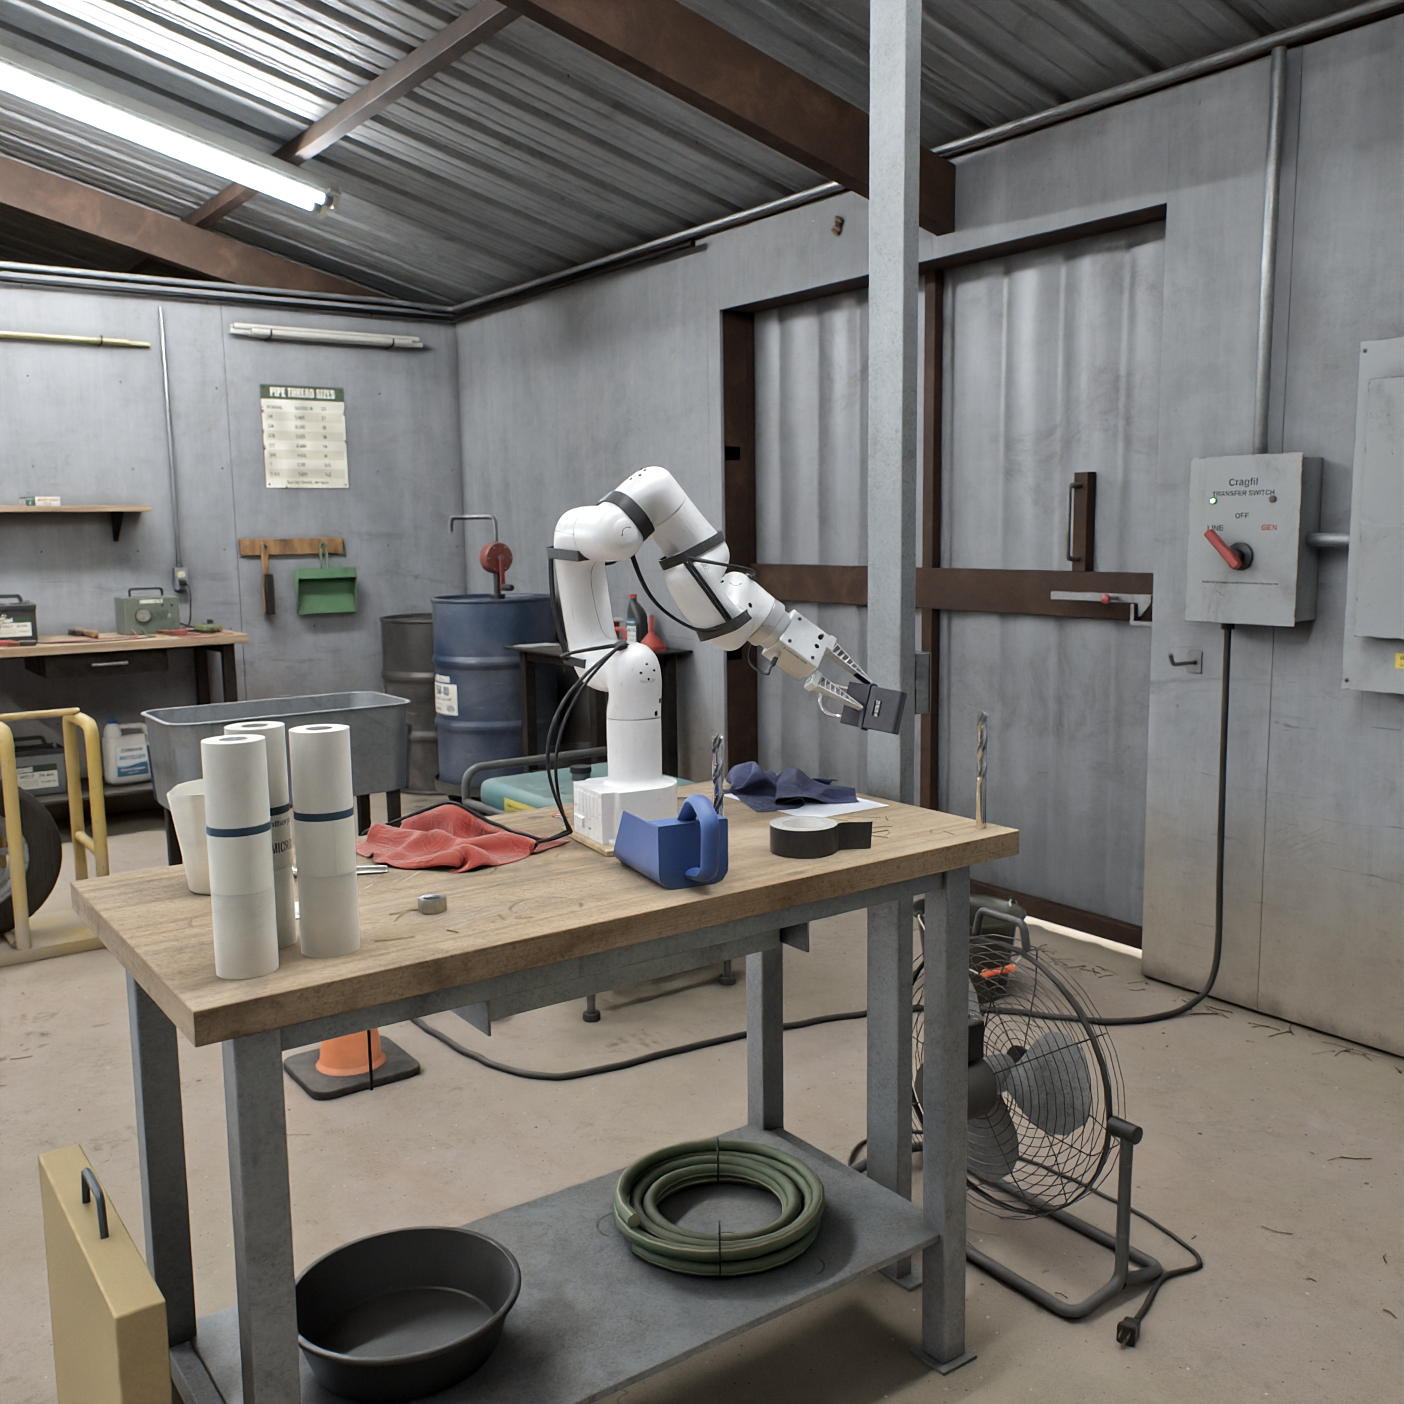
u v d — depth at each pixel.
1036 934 4.209
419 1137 2.875
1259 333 3.262
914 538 2.139
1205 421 3.473
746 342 5.216
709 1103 3.019
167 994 1.357
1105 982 3.767
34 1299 2.300
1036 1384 2.030
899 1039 2.238
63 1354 1.661
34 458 5.879
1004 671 4.338
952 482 4.470
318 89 4.657
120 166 5.809
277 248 6.592
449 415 7.005
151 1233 1.776
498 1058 3.292
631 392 5.675
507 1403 1.670
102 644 5.560
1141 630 3.895
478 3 3.806
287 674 6.638
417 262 6.387
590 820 1.907
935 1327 2.074
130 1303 1.367
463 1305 1.868
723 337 5.146
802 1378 2.050
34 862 4.205
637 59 3.396
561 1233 2.065
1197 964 3.644
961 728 4.518
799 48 3.731
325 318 6.569
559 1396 1.681
